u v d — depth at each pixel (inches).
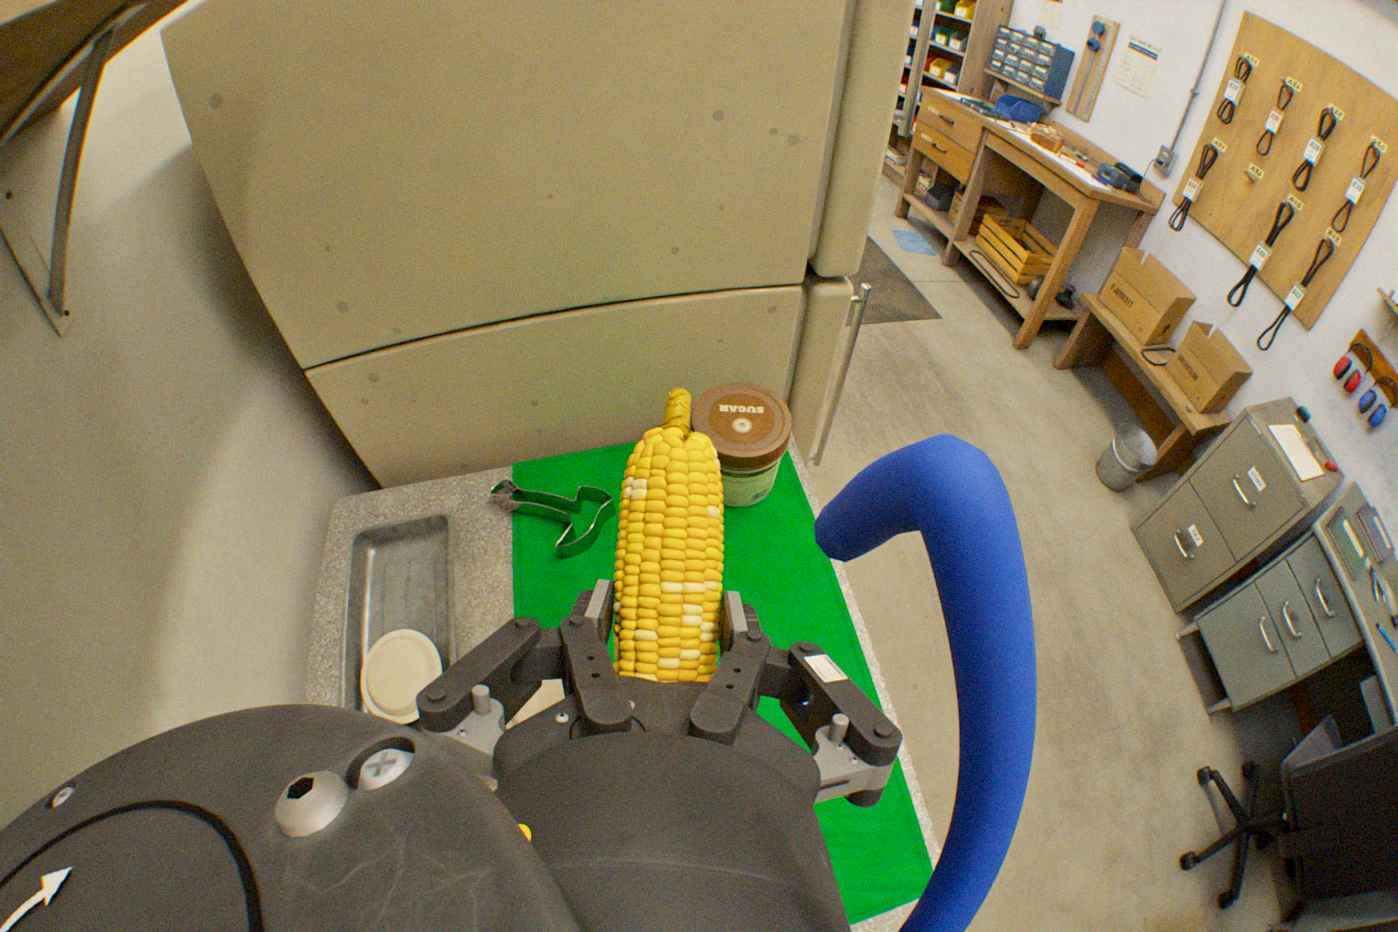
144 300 8.60
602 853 2.28
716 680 5.44
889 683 51.21
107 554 6.97
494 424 21.19
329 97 9.02
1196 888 31.73
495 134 11.96
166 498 9.91
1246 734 42.95
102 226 6.00
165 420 10.04
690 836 2.48
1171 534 56.09
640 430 23.94
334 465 21.94
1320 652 28.50
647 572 7.81
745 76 12.37
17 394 3.67
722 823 2.65
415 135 11.07
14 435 3.63
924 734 47.77
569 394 21.04
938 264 104.80
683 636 7.62
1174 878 33.49
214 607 11.56
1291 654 32.75
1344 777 16.76
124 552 7.70
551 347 18.87
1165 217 62.30
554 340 18.65
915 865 13.03
